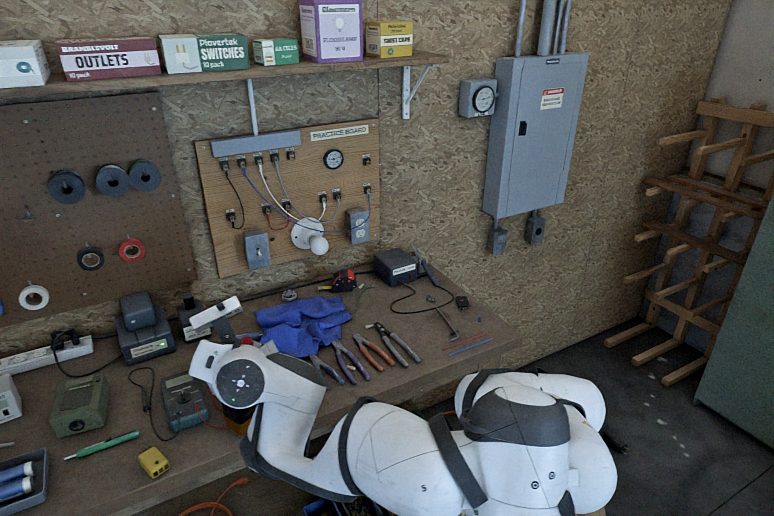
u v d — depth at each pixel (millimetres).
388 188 1782
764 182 2351
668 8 2104
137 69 1117
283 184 1557
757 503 1980
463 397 854
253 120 1416
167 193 1393
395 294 1683
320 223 1671
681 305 2754
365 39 1515
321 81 1502
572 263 2523
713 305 2433
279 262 1665
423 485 518
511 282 2345
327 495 637
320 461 645
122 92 1262
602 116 2180
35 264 1304
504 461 524
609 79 2106
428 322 1541
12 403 1181
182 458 1097
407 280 1745
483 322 1540
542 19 1759
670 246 2737
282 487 1846
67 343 1411
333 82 1521
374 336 1480
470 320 1550
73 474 1062
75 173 1254
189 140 1387
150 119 1296
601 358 2757
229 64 1202
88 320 1455
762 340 2074
